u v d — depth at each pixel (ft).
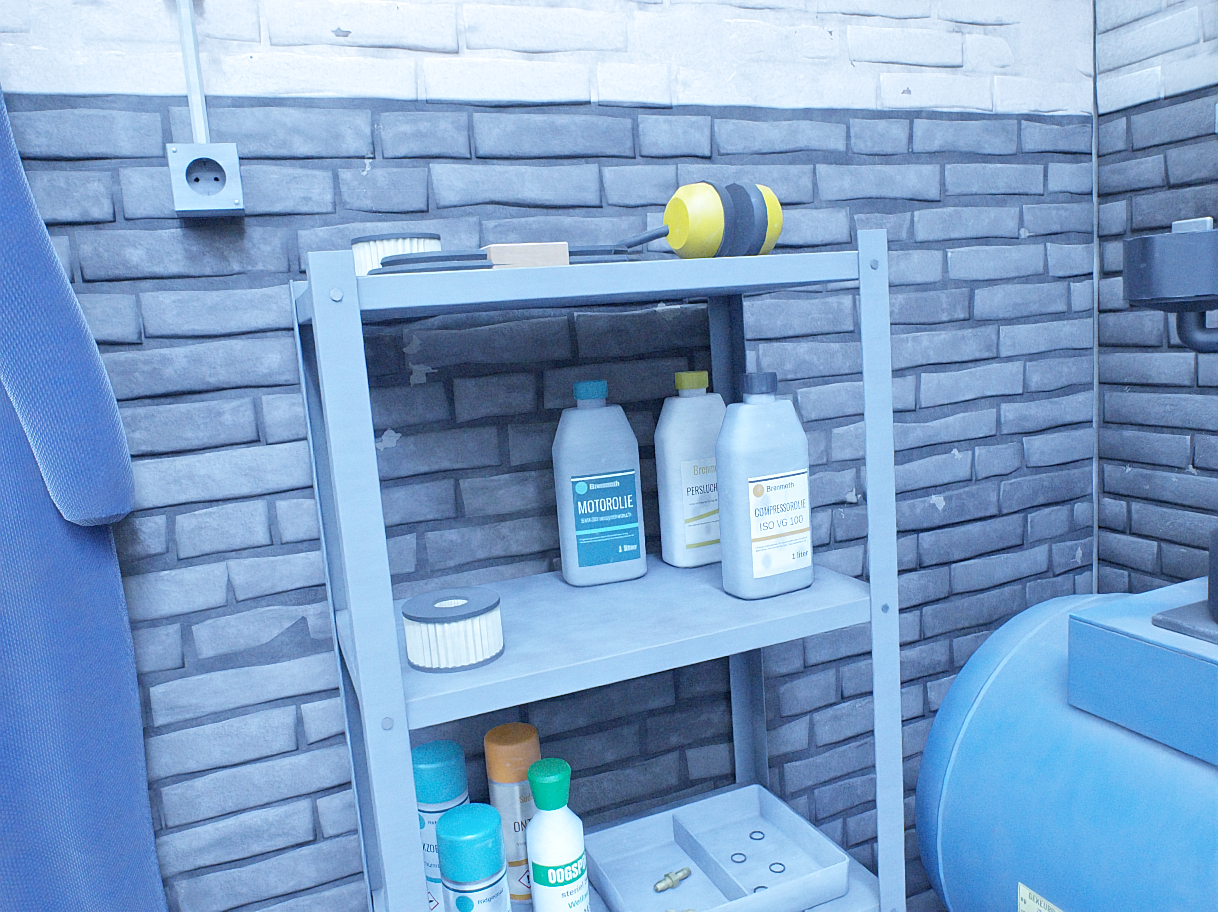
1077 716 3.033
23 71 2.906
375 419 3.465
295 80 3.225
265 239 3.244
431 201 3.471
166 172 3.099
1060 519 4.926
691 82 3.816
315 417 3.313
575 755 3.942
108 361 3.092
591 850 3.608
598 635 2.918
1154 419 4.622
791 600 3.118
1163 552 4.665
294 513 3.380
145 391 3.148
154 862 3.167
